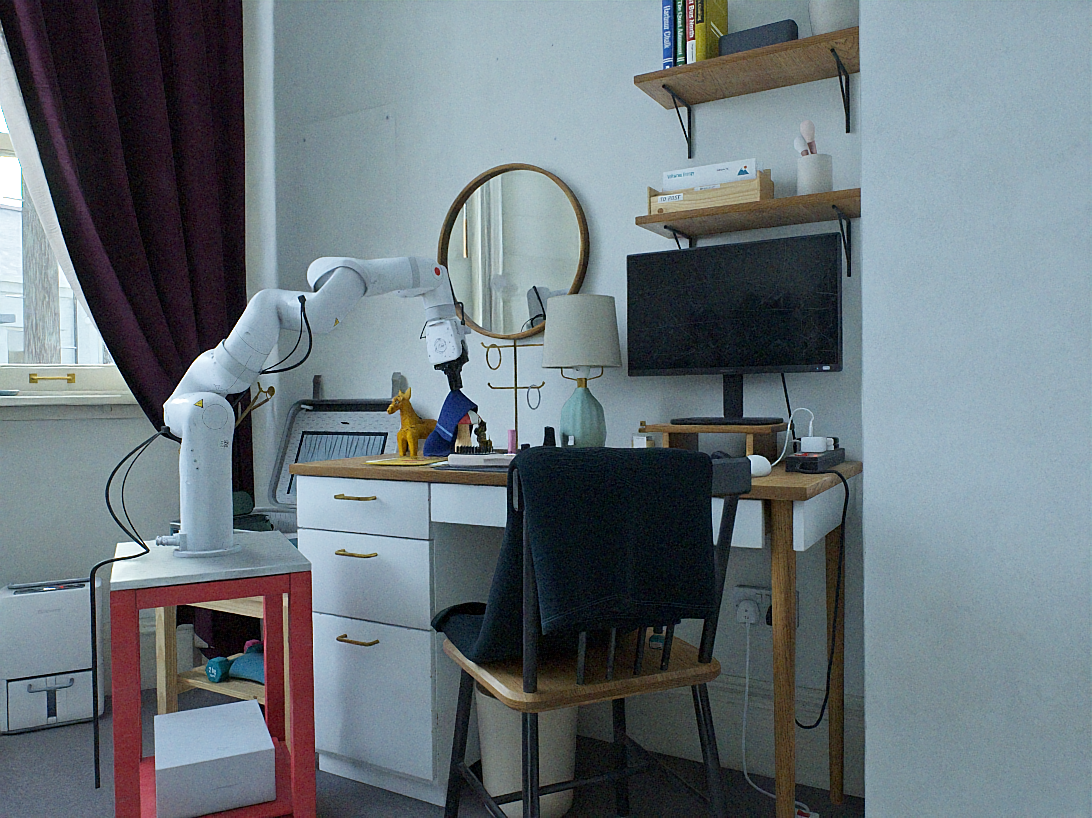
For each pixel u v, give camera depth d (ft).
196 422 5.127
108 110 7.240
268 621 6.018
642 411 6.904
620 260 6.977
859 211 5.800
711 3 6.070
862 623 6.057
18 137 6.932
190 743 5.151
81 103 7.323
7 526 7.964
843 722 5.914
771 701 6.331
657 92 6.333
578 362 6.312
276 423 9.108
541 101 7.332
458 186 7.805
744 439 6.473
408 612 5.878
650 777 6.377
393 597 5.946
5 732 7.304
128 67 7.620
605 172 7.031
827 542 5.901
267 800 5.061
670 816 5.785
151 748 7.022
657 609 3.948
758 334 5.888
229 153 8.598
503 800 4.706
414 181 8.069
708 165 6.211
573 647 4.574
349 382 8.551
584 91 7.115
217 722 5.481
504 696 4.186
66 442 8.184
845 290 6.070
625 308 6.963
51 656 7.439
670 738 6.759
